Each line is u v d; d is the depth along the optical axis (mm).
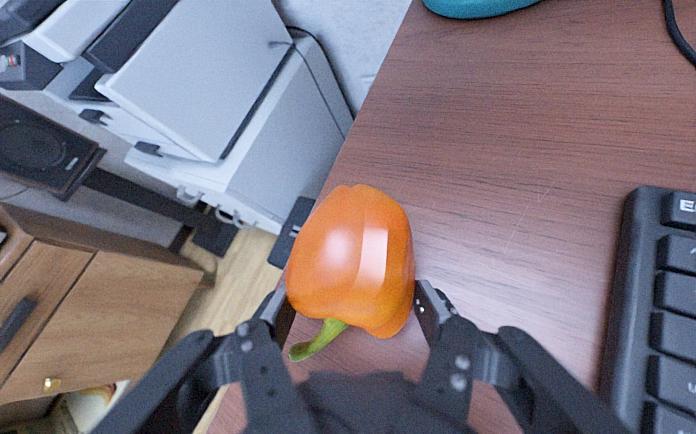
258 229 1222
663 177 141
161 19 385
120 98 367
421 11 285
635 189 134
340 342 166
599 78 179
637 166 148
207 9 436
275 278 1069
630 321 111
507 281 147
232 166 520
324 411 64
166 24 391
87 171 752
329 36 634
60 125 699
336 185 223
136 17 359
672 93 158
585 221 146
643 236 122
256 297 1063
